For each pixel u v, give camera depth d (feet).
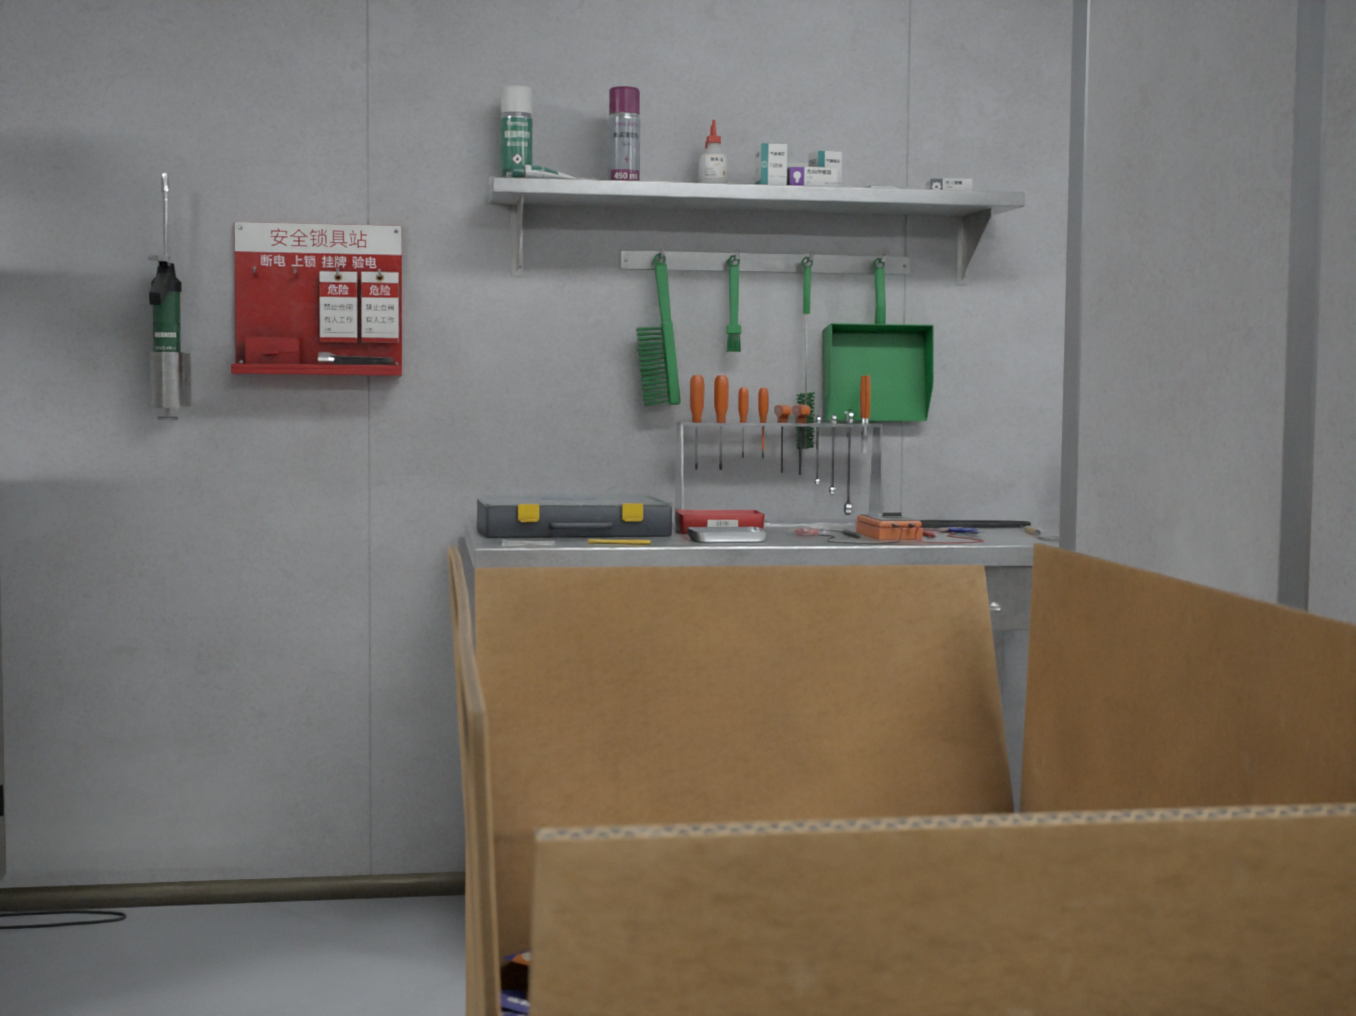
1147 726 3.191
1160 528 5.646
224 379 11.313
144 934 10.791
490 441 11.619
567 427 11.695
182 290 11.229
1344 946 1.732
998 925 1.656
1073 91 6.379
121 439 11.237
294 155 11.278
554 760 3.772
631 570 3.961
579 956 1.602
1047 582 3.735
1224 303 5.195
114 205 11.122
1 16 10.928
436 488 11.585
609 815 3.744
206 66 11.149
